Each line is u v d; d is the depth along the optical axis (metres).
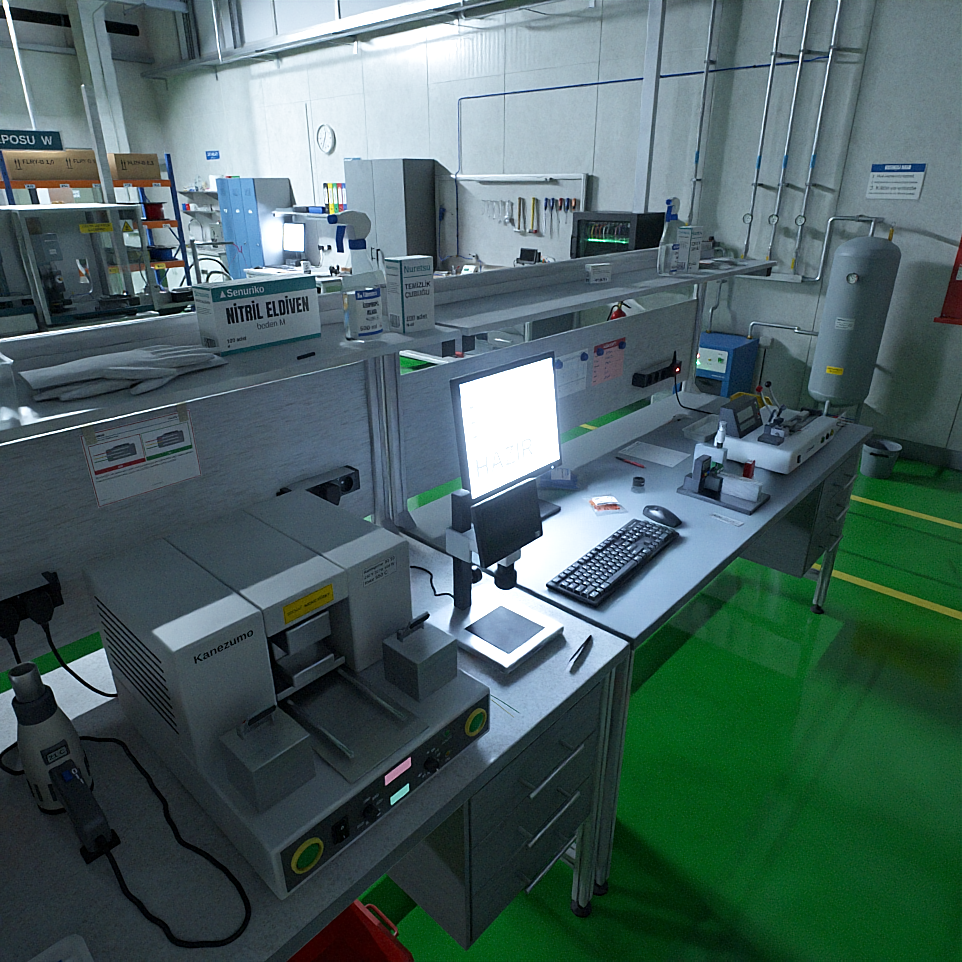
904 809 2.040
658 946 1.679
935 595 3.092
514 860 1.346
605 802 1.668
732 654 2.716
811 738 2.304
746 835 1.963
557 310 1.707
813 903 1.776
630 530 1.820
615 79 5.201
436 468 1.973
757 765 2.199
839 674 2.602
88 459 1.254
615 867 1.874
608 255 2.320
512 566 1.351
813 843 1.938
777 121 4.538
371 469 1.785
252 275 8.129
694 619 2.934
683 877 1.846
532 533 1.362
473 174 6.405
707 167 4.937
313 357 1.242
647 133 4.920
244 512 1.265
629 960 1.649
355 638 1.133
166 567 1.085
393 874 1.429
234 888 0.924
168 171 6.342
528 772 1.283
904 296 4.350
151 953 0.846
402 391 1.790
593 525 1.896
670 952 1.665
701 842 1.944
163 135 10.109
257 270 8.086
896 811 2.034
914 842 1.938
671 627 2.882
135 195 9.626
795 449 2.181
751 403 2.352
